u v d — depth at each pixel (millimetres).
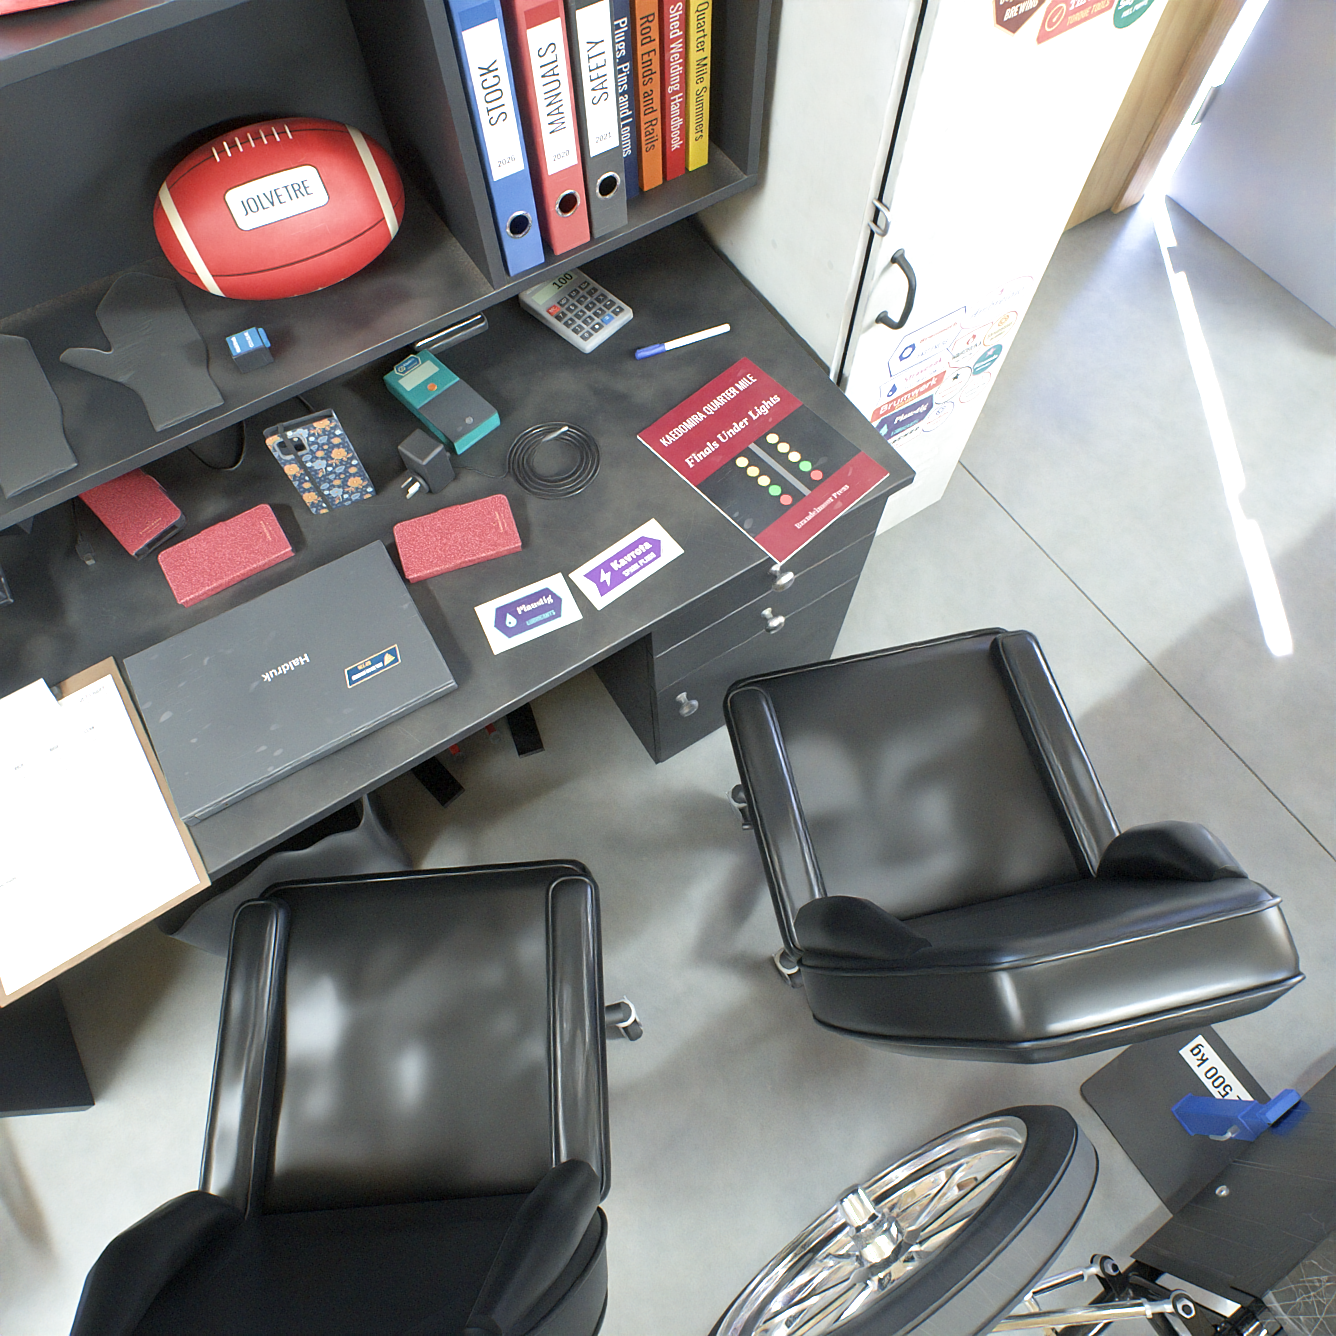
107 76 931
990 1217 872
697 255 1350
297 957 1183
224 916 1394
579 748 1754
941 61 893
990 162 1069
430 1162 1086
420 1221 1013
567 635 1087
